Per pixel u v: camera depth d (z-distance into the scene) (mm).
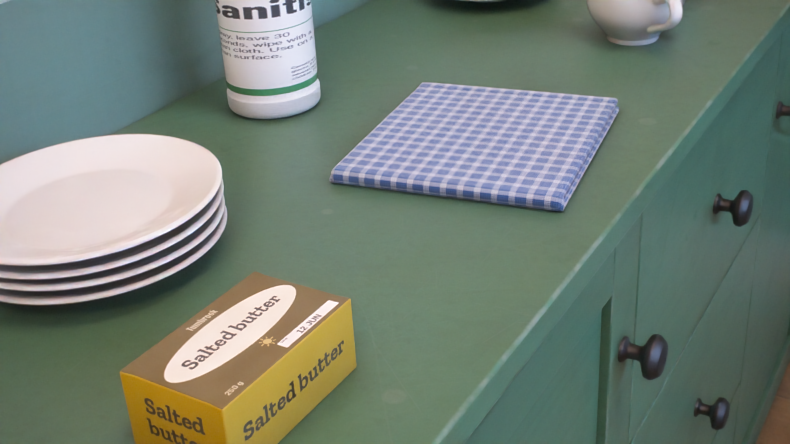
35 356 557
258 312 503
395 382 516
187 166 666
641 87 854
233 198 716
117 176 675
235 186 733
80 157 694
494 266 611
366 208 689
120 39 840
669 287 865
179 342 484
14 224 626
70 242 600
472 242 638
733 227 1061
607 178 706
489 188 680
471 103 816
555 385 674
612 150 746
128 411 477
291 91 833
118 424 500
